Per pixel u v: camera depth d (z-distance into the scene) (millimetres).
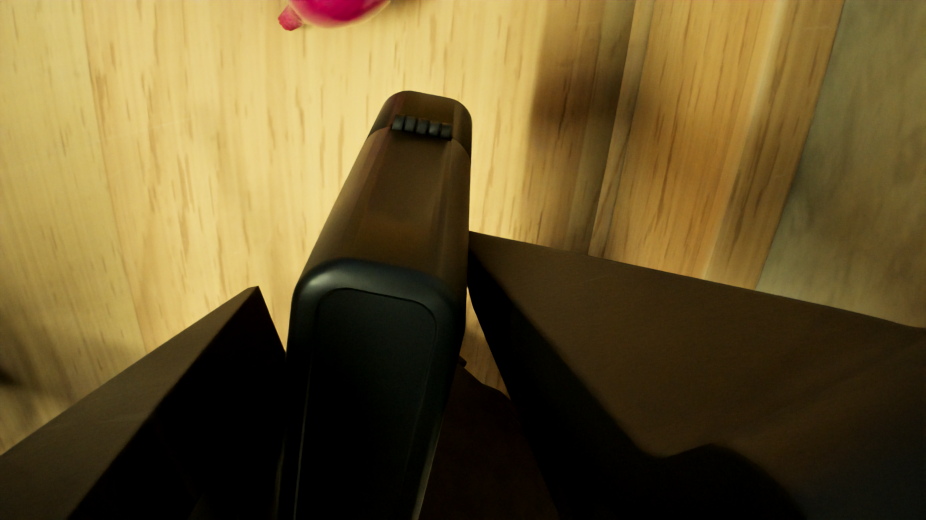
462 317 54
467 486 150
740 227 144
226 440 69
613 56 167
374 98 160
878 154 119
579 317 55
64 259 164
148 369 67
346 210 62
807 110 131
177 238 168
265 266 179
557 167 181
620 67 169
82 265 166
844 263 131
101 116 146
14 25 129
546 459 69
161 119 151
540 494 159
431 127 83
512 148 175
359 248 55
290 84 153
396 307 54
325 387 57
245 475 72
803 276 144
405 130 83
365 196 64
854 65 122
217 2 139
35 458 51
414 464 60
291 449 59
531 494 157
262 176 165
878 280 121
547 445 68
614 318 53
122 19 136
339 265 53
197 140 156
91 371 185
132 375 66
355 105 160
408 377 56
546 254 72
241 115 155
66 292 169
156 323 181
